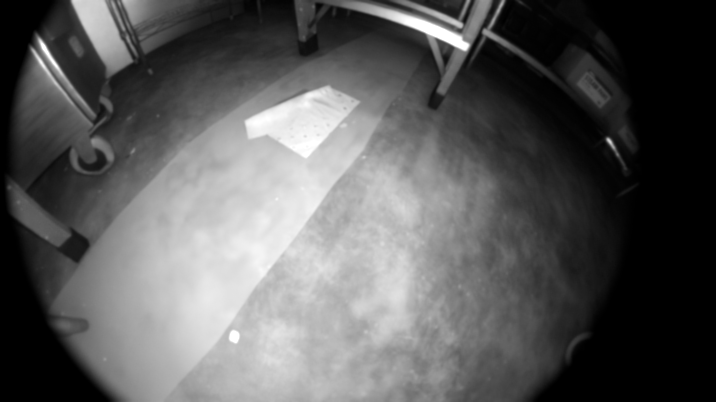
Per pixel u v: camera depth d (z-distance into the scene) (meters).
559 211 0.386
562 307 0.211
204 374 0.167
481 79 0.844
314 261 0.302
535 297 0.245
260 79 0.584
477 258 0.311
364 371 0.199
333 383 0.186
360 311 0.259
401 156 0.446
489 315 0.240
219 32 0.877
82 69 0.210
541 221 0.364
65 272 0.177
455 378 0.176
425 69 0.762
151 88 0.549
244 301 0.252
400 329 0.240
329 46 0.781
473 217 0.366
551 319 0.201
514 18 0.593
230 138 0.434
